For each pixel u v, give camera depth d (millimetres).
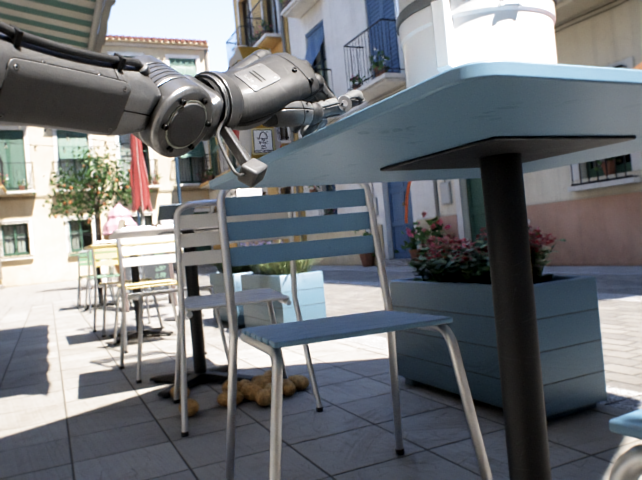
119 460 1873
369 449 1769
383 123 574
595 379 1914
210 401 2505
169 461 1822
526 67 448
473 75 438
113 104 480
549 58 565
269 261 1565
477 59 547
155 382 2972
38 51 418
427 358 2317
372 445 1800
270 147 939
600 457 1556
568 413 1912
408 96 497
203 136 575
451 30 551
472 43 548
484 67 436
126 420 2329
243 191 2784
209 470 1717
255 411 2293
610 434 1712
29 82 412
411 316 1346
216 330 4715
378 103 538
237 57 934
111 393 2825
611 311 3906
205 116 558
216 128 609
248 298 2317
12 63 396
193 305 2244
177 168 7409
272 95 635
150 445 1995
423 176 1163
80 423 2348
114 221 10063
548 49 565
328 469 1643
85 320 6505
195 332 2856
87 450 2002
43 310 8554
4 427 2391
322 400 2360
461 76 442
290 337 1185
